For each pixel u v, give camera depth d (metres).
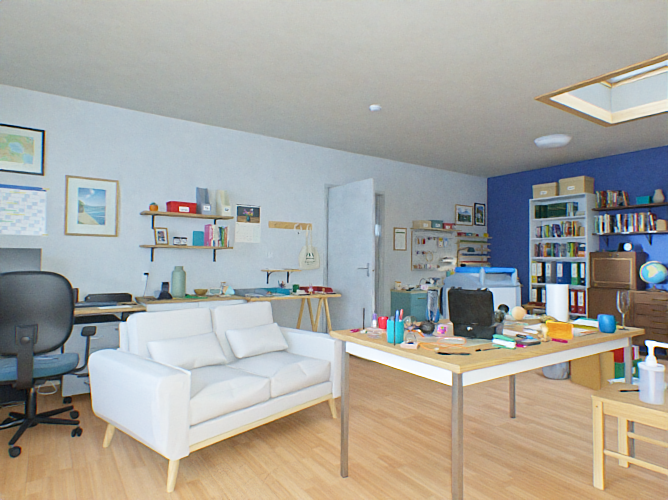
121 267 4.016
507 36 2.687
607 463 2.363
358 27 2.593
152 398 1.963
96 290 3.897
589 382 3.749
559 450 2.510
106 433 2.496
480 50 2.865
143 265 4.126
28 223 3.621
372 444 2.551
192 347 2.549
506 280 4.308
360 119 4.283
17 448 2.378
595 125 4.428
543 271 6.119
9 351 2.385
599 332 2.282
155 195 4.199
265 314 3.233
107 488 2.055
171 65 3.136
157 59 3.045
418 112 4.066
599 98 4.200
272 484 2.093
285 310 5.000
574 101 3.896
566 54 2.918
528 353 1.764
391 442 2.581
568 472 2.253
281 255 4.982
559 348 1.903
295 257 5.089
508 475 2.209
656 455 2.474
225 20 2.536
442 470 2.249
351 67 3.129
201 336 2.667
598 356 3.658
